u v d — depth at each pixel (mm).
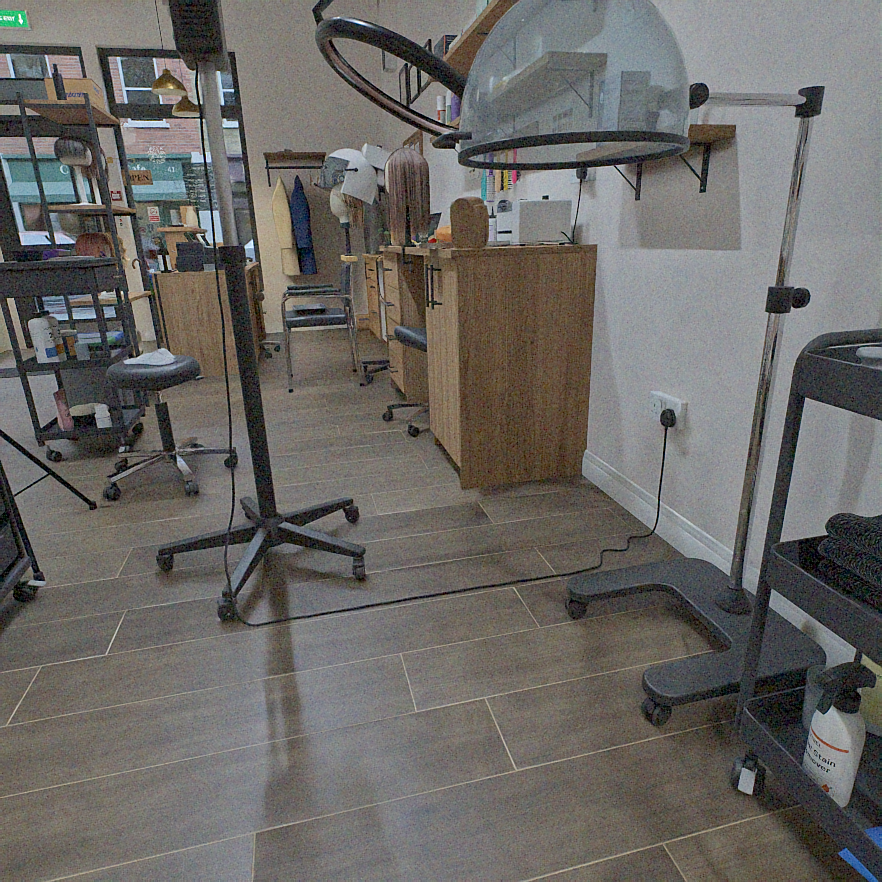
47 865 961
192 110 4880
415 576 1744
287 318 3800
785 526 1423
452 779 1089
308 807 1045
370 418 3290
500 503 2198
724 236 1520
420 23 4269
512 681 1322
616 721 1205
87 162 3337
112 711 1276
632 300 1966
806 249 1283
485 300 2117
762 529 1498
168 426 2482
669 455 1855
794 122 1278
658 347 1851
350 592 1676
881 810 879
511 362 2214
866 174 1133
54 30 5294
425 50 1311
